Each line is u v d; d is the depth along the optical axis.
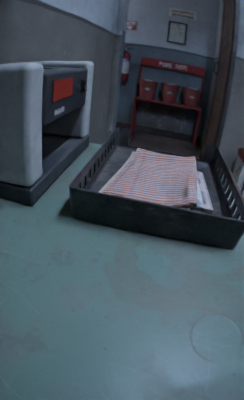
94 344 0.186
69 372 0.158
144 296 0.237
